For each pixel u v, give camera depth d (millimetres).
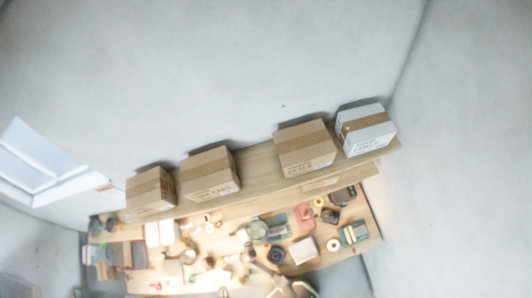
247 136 807
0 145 384
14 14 118
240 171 811
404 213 927
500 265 273
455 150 509
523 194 231
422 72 575
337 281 1795
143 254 1324
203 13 364
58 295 761
